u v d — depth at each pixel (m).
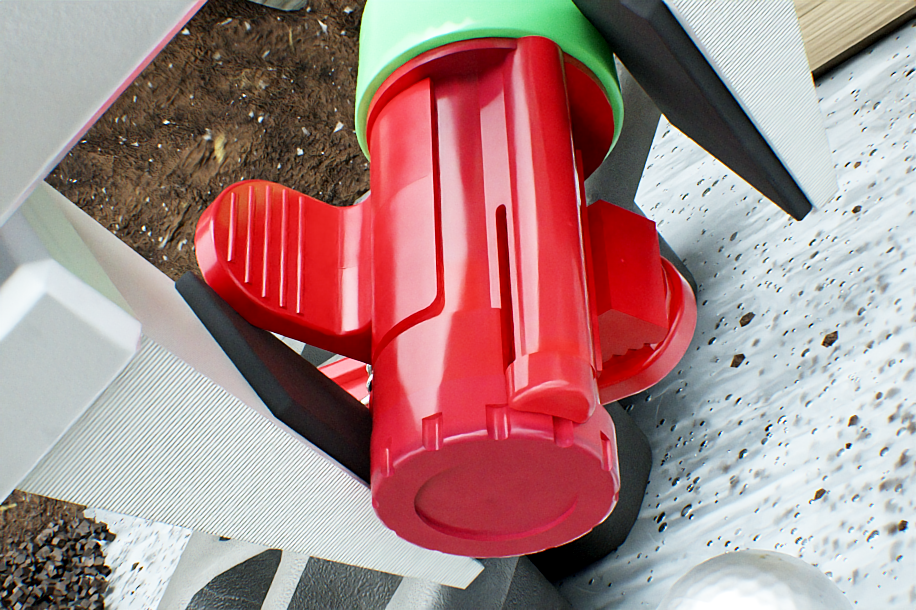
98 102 0.104
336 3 0.845
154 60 0.874
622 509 0.442
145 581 0.713
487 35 0.154
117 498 0.130
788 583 0.321
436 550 0.148
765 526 0.400
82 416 0.124
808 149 0.153
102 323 0.116
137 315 0.127
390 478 0.138
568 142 0.149
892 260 0.431
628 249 0.161
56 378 0.116
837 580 0.364
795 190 0.156
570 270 0.140
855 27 0.508
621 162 0.465
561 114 0.150
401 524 0.144
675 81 0.149
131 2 0.101
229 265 0.152
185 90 0.866
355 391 0.183
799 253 0.470
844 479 0.388
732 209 0.519
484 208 0.147
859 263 0.443
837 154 0.490
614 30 0.153
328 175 0.833
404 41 0.156
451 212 0.147
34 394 0.116
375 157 0.158
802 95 0.148
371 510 0.147
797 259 0.469
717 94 0.145
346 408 0.158
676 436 0.459
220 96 0.858
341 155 0.828
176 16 0.103
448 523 0.145
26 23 0.098
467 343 0.139
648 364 0.162
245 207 0.157
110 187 0.849
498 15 0.154
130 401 0.126
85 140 0.872
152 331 0.127
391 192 0.152
